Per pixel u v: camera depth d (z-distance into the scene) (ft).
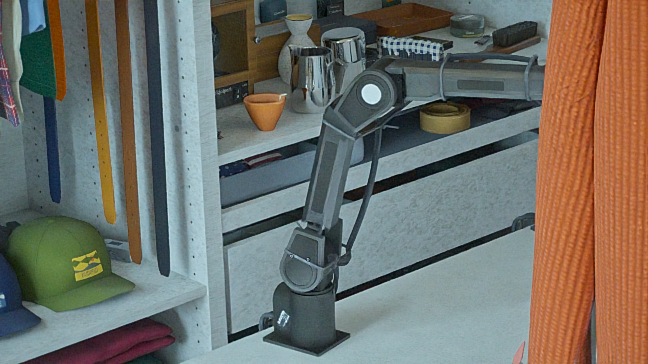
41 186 10.335
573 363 4.188
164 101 9.093
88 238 9.131
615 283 3.965
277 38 10.456
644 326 3.924
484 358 7.417
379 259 10.144
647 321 3.917
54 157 9.771
